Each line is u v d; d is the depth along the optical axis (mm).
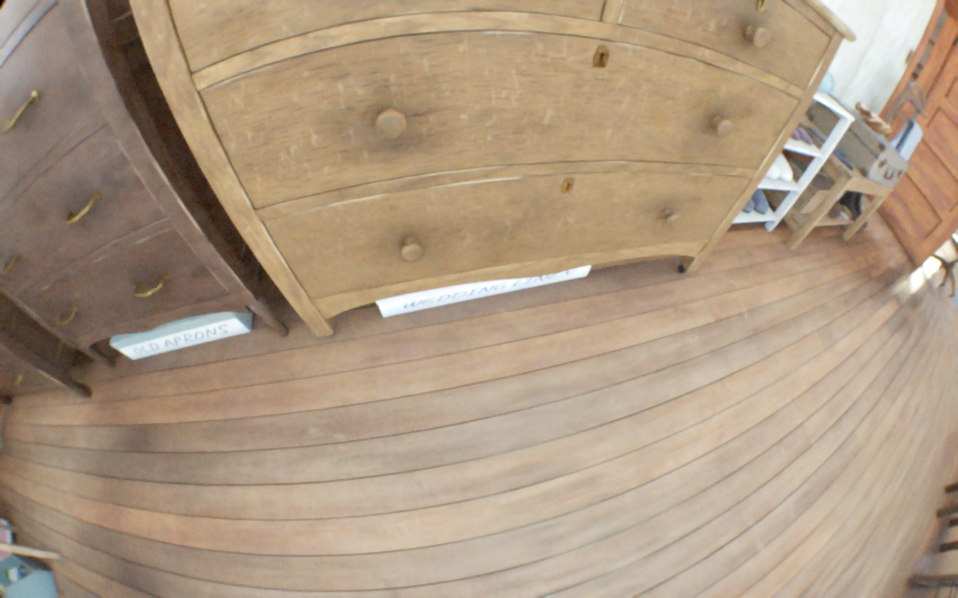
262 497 555
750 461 663
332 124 341
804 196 1023
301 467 608
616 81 374
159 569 380
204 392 656
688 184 584
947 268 1234
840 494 574
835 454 647
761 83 381
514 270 703
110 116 193
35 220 192
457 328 817
